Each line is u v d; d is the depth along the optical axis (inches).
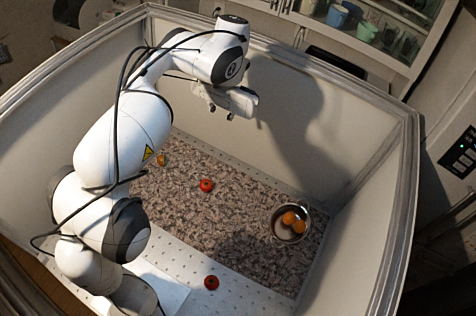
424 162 27.51
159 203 45.76
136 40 39.41
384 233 24.06
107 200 14.99
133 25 36.81
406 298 67.60
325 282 33.30
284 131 42.68
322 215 48.43
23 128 26.55
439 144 24.85
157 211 44.83
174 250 41.42
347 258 30.63
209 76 21.88
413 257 40.17
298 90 36.09
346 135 37.17
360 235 30.57
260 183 50.89
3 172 25.47
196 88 30.43
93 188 14.13
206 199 47.51
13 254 59.18
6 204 27.34
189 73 22.87
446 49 28.24
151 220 43.71
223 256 41.87
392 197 26.48
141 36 39.97
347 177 42.65
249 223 45.88
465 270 57.81
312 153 42.97
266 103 40.49
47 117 29.88
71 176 16.19
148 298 23.38
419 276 43.09
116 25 31.80
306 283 40.64
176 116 53.55
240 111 29.74
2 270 38.84
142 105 16.10
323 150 41.36
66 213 15.02
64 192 15.34
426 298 67.44
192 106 49.09
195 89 30.61
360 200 37.93
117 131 14.74
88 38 28.95
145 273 38.02
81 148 14.07
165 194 46.94
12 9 49.17
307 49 47.03
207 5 56.80
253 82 38.86
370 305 16.10
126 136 14.92
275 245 42.04
